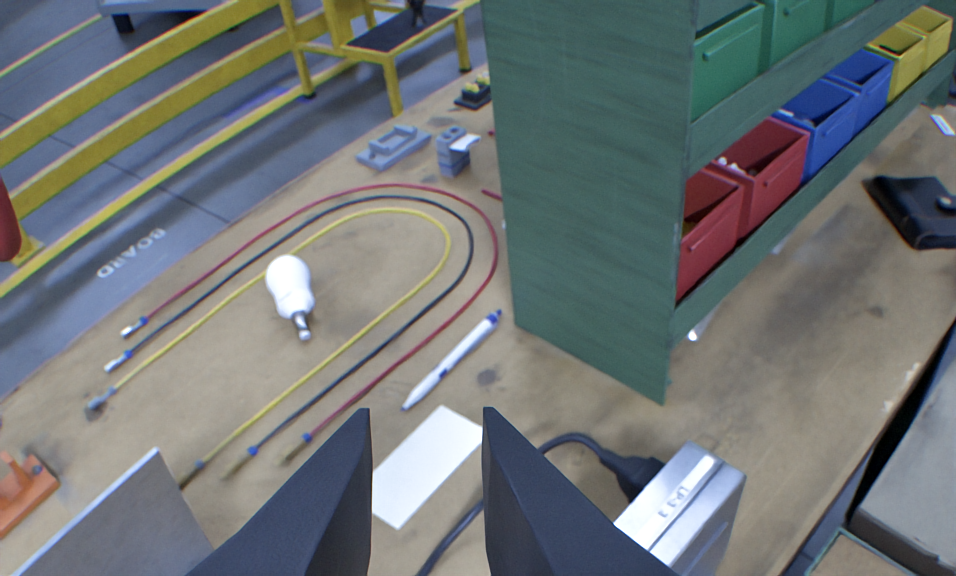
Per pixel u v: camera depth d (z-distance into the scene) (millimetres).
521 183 612
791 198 675
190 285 842
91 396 777
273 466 704
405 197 885
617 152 523
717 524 534
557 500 98
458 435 700
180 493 489
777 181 657
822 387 694
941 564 600
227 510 684
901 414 1335
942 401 676
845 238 798
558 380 723
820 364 708
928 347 710
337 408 731
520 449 110
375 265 831
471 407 716
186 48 2447
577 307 679
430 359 751
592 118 515
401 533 655
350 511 104
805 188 683
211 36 2487
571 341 720
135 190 2564
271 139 2626
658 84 458
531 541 93
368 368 753
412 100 2667
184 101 2576
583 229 604
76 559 443
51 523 698
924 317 731
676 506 517
